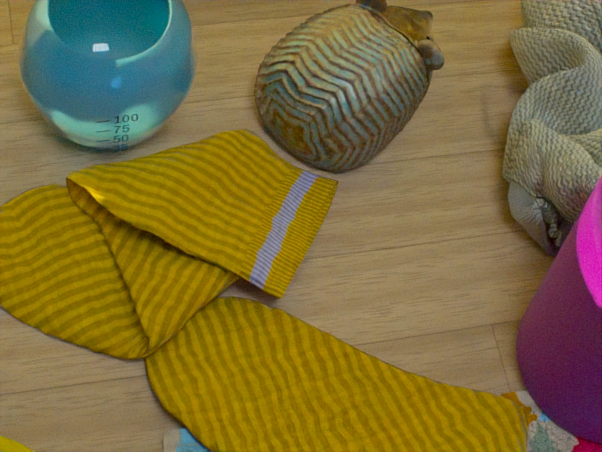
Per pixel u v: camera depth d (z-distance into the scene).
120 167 0.541
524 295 0.560
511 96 0.607
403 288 0.554
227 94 0.587
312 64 0.550
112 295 0.531
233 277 0.533
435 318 0.550
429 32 0.595
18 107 0.571
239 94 0.588
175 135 0.574
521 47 0.580
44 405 0.511
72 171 0.540
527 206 0.558
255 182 0.556
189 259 0.530
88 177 0.534
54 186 0.547
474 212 0.576
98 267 0.533
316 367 0.527
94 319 0.523
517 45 0.583
